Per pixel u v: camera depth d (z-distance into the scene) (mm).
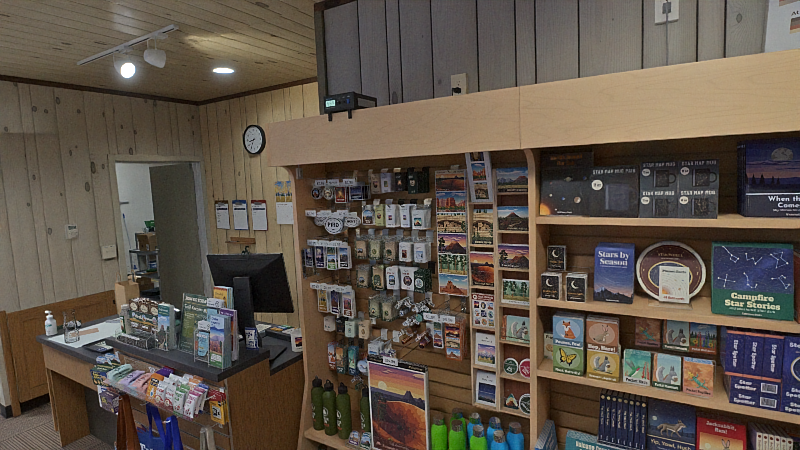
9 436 3107
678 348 1525
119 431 2249
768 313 1262
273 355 2236
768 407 1270
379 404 1977
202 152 4851
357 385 2281
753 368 1282
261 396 2049
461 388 2062
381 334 2264
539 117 1372
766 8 1325
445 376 2097
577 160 1535
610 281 1505
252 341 2074
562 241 1746
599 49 1632
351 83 2232
